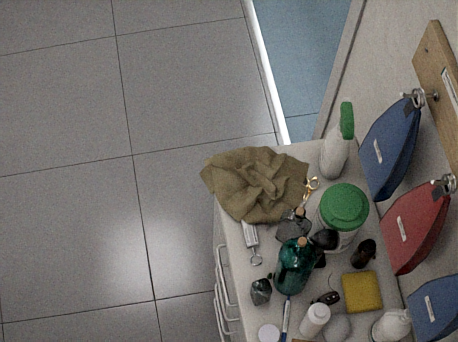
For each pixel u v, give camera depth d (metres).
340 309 1.586
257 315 1.575
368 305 1.571
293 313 1.579
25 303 2.427
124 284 2.474
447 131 1.170
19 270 2.480
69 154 2.694
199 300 2.457
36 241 2.533
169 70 2.877
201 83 2.853
